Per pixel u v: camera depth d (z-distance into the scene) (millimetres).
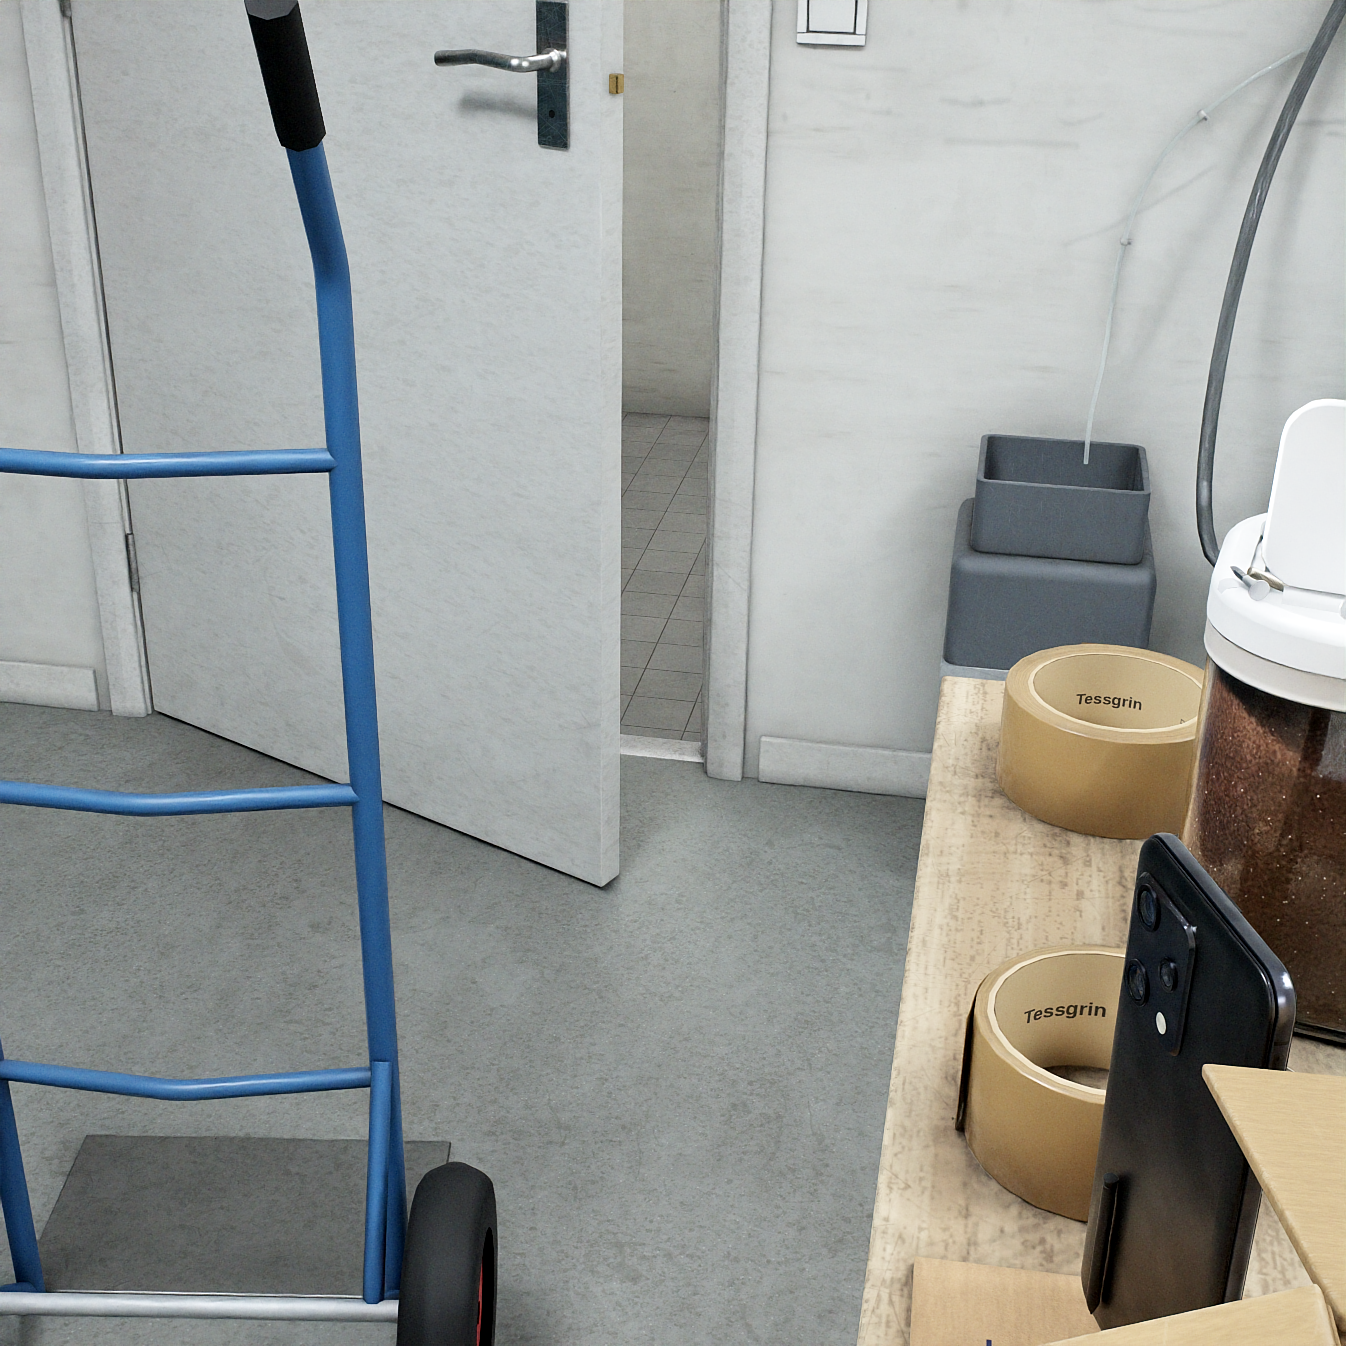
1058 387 2326
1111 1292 527
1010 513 2157
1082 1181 580
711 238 3963
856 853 2467
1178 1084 472
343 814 2536
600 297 2032
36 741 2711
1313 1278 308
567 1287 1750
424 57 2054
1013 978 627
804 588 2508
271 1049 2068
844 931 2299
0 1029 2092
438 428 2243
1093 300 2272
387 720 2490
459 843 2473
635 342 4094
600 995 2170
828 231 2296
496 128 2031
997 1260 571
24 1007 2130
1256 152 2164
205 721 2727
